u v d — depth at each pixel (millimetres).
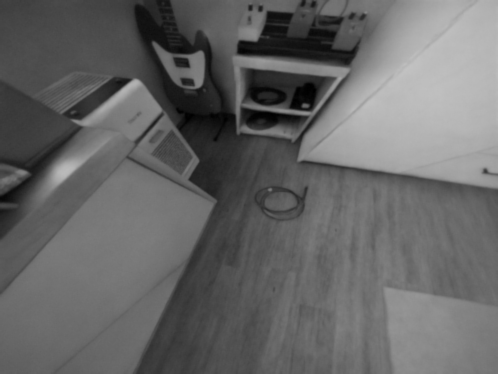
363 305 518
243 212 666
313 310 510
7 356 107
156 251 277
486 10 194
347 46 379
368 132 455
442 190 732
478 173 573
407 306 515
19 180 92
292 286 541
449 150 473
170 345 465
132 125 330
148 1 494
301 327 489
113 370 288
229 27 525
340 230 636
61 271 122
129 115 314
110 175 132
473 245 615
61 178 99
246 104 645
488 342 476
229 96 834
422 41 254
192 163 708
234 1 459
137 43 530
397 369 445
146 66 593
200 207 458
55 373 155
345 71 420
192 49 506
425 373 442
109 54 464
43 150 104
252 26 372
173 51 518
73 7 362
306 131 837
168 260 357
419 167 605
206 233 622
